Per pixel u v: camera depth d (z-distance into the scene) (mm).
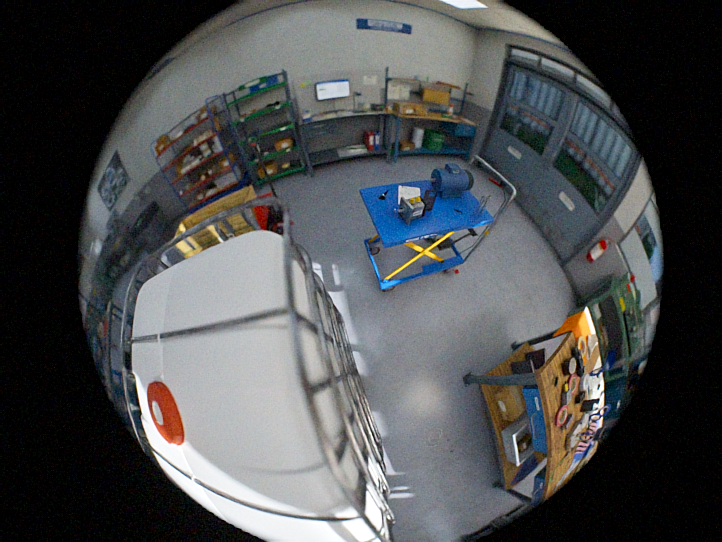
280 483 124
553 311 1363
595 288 1039
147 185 1295
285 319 368
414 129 2577
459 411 1001
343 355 817
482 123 2262
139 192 1208
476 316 1428
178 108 790
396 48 1334
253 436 187
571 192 1263
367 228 1970
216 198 2100
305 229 1977
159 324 263
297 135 2223
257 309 334
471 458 715
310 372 351
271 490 103
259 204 479
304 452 205
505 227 2039
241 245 414
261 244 431
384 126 2617
